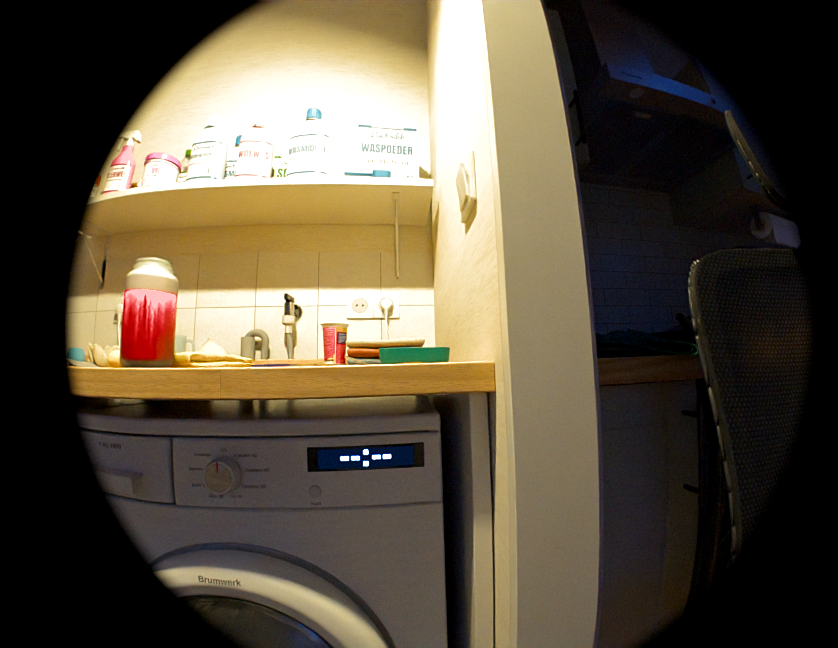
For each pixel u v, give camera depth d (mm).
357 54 1162
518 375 346
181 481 402
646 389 517
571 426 347
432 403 902
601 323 1146
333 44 1156
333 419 440
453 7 610
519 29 406
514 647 314
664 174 1208
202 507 407
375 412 484
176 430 409
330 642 368
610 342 534
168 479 399
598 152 1025
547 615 319
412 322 1062
